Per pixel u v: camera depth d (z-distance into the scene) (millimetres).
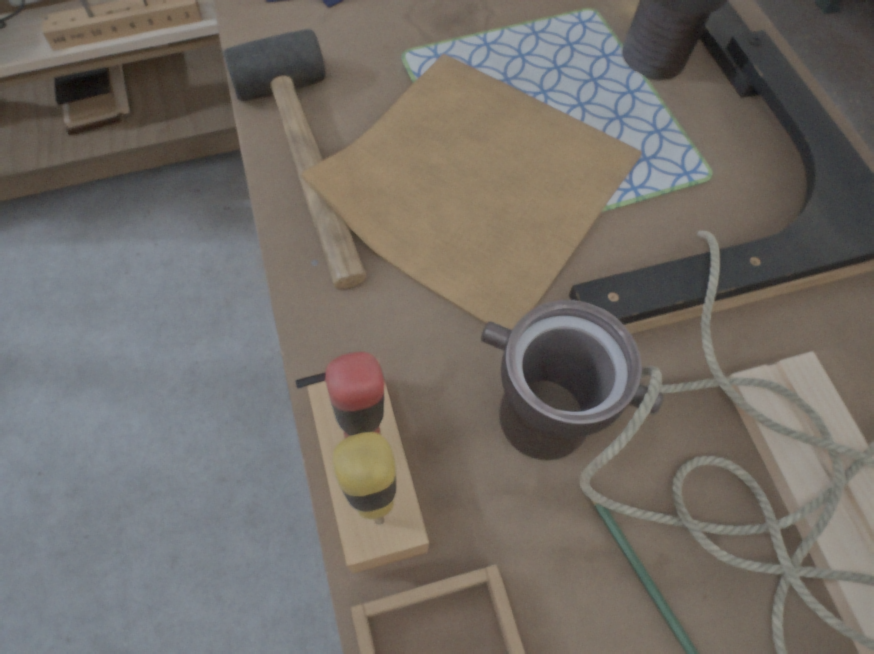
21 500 1227
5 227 1518
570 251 621
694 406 555
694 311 581
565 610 482
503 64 740
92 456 1268
